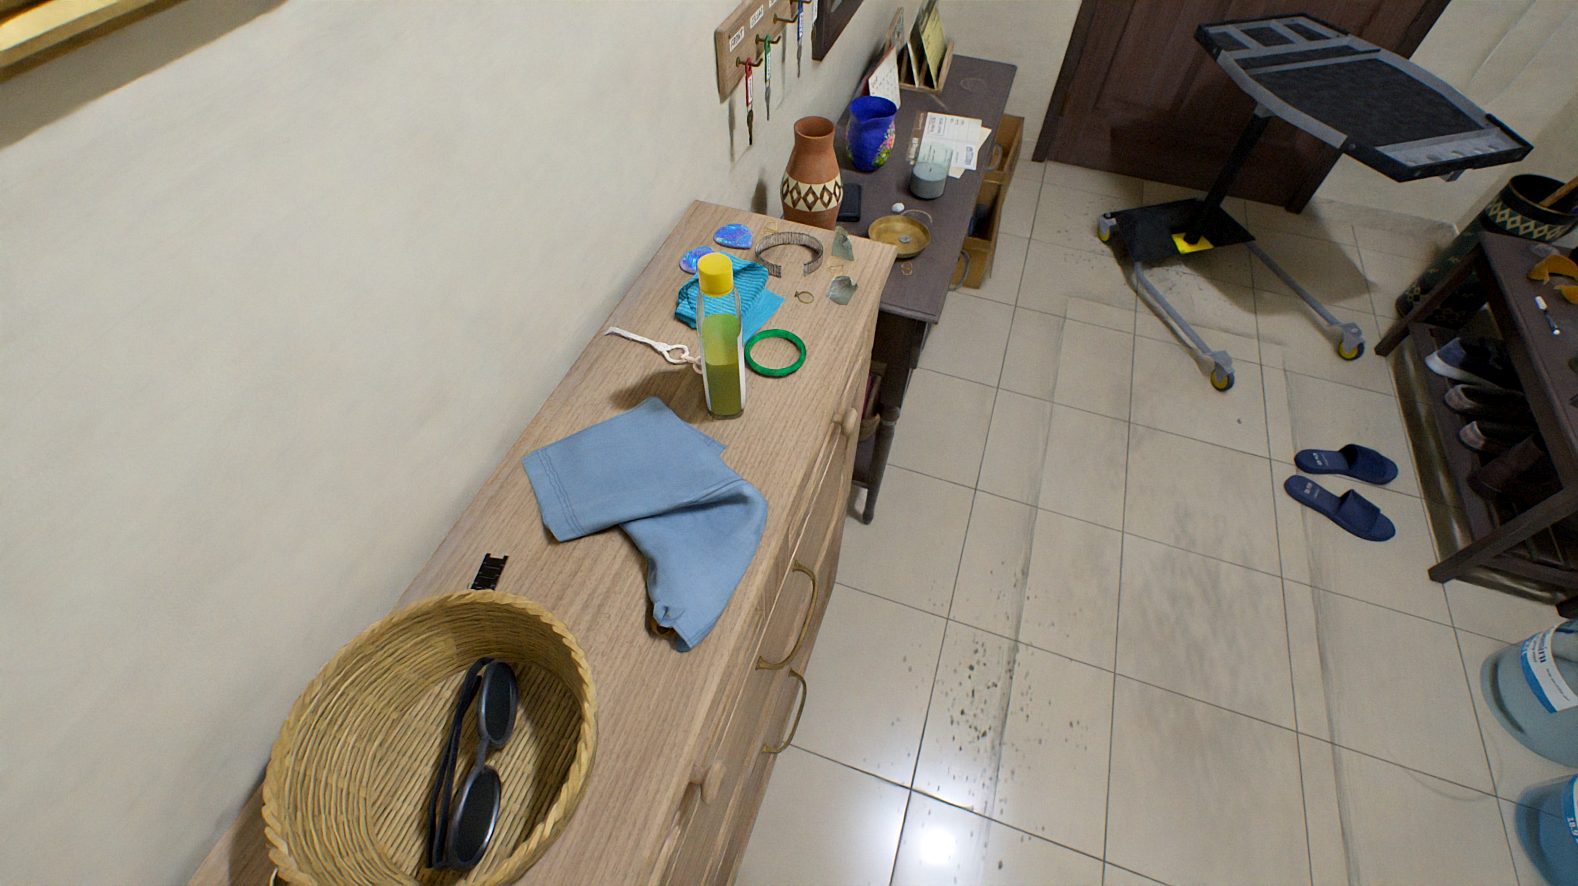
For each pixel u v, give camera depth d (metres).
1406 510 1.910
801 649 1.357
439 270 0.538
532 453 0.661
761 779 1.300
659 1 0.735
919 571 1.760
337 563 0.521
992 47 2.664
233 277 0.389
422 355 0.546
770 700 1.023
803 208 1.127
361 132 0.441
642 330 0.769
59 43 0.277
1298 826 1.430
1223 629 1.685
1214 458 2.002
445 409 0.589
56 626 0.352
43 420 0.324
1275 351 2.276
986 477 1.941
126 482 0.365
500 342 0.636
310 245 0.429
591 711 0.437
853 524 1.838
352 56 0.421
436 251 0.530
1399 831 1.428
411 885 0.443
